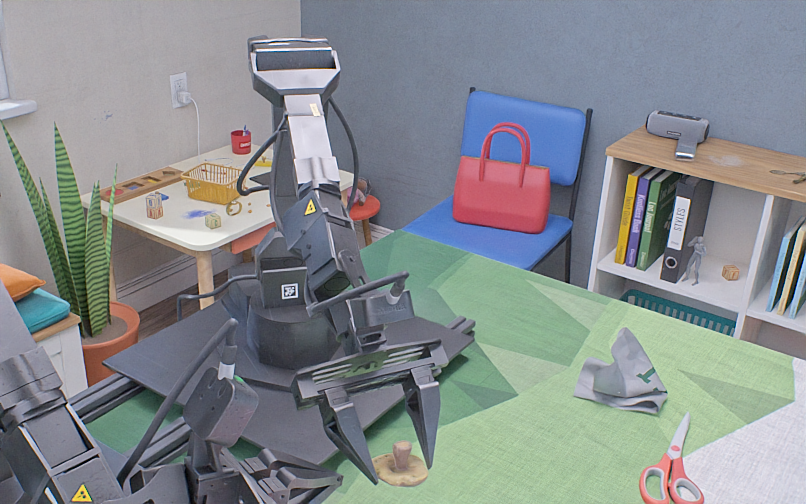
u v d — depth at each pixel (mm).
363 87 3266
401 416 1192
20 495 860
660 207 2499
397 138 3257
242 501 684
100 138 2729
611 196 2523
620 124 2728
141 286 3031
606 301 1505
